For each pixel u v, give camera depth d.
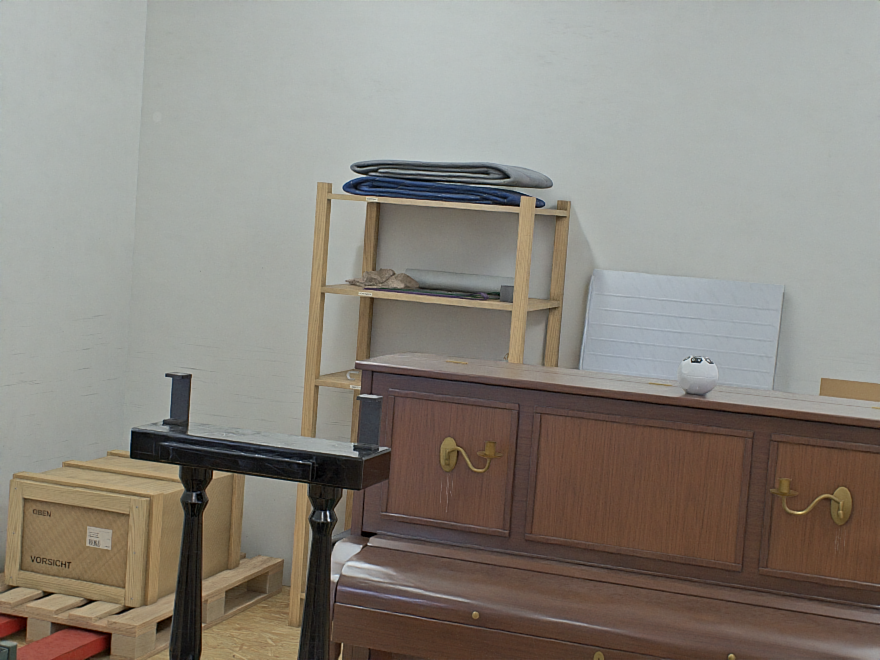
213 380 6.666
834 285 5.760
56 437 6.336
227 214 6.601
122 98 6.564
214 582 6.004
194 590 2.272
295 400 6.538
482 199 5.720
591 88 6.033
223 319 6.634
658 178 5.963
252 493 6.631
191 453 2.176
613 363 5.985
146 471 6.005
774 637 3.389
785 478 3.539
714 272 5.909
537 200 5.939
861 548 3.539
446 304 6.285
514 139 6.150
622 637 3.478
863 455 3.527
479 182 5.670
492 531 3.836
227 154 6.585
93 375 6.558
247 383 6.611
